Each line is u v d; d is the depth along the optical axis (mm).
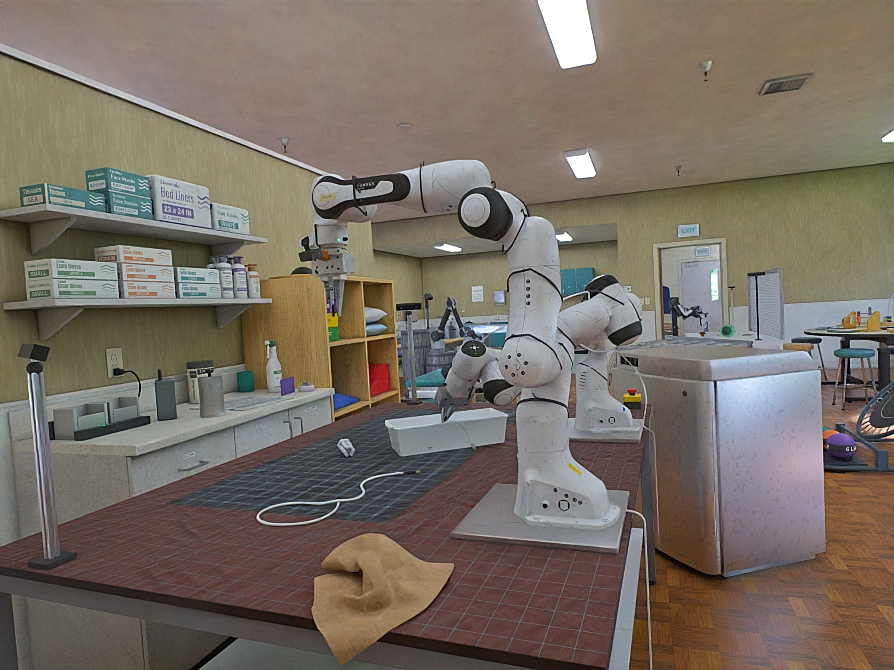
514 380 1130
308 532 1230
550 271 1172
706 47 4090
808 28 3886
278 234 3337
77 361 2125
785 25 3822
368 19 3425
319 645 888
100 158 2251
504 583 952
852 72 4735
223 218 2585
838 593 2329
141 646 1752
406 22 3487
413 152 6343
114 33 3413
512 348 1128
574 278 13869
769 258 8905
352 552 956
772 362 2525
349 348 3259
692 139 6485
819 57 4386
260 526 1283
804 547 2586
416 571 944
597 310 1588
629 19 3614
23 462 1869
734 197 9008
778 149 7180
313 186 1453
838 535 2872
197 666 2030
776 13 3649
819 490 2598
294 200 3506
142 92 4293
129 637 1766
